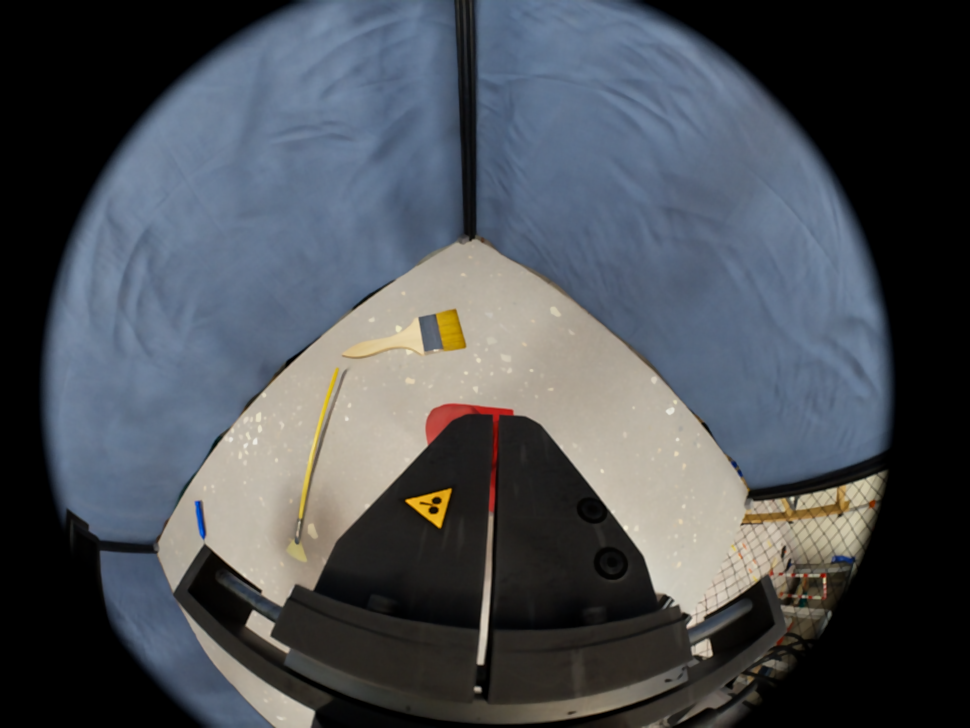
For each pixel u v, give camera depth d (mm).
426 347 402
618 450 345
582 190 272
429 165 321
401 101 190
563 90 148
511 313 438
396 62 124
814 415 118
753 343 193
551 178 288
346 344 423
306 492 320
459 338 409
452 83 194
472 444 78
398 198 335
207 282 200
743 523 741
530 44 94
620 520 306
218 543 279
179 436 267
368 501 328
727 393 272
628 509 311
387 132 223
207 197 123
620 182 217
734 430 288
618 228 273
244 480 331
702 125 74
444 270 482
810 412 125
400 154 271
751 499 268
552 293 456
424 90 187
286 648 214
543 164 273
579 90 137
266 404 384
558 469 66
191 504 301
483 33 97
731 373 249
